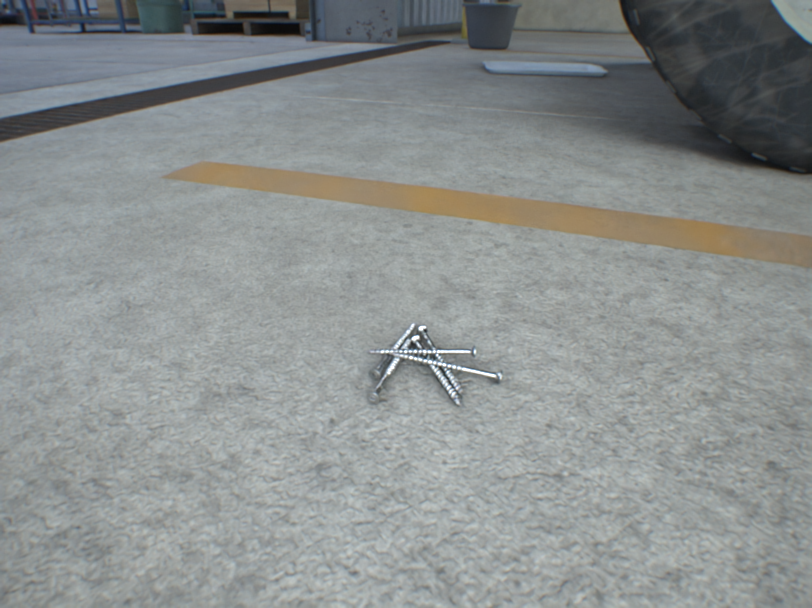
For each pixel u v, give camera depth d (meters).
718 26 0.732
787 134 0.759
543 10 5.683
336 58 2.477
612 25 5.516
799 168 0.791
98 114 1.224
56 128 1.066
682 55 0.764
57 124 1.140
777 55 0.723
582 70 2.060
